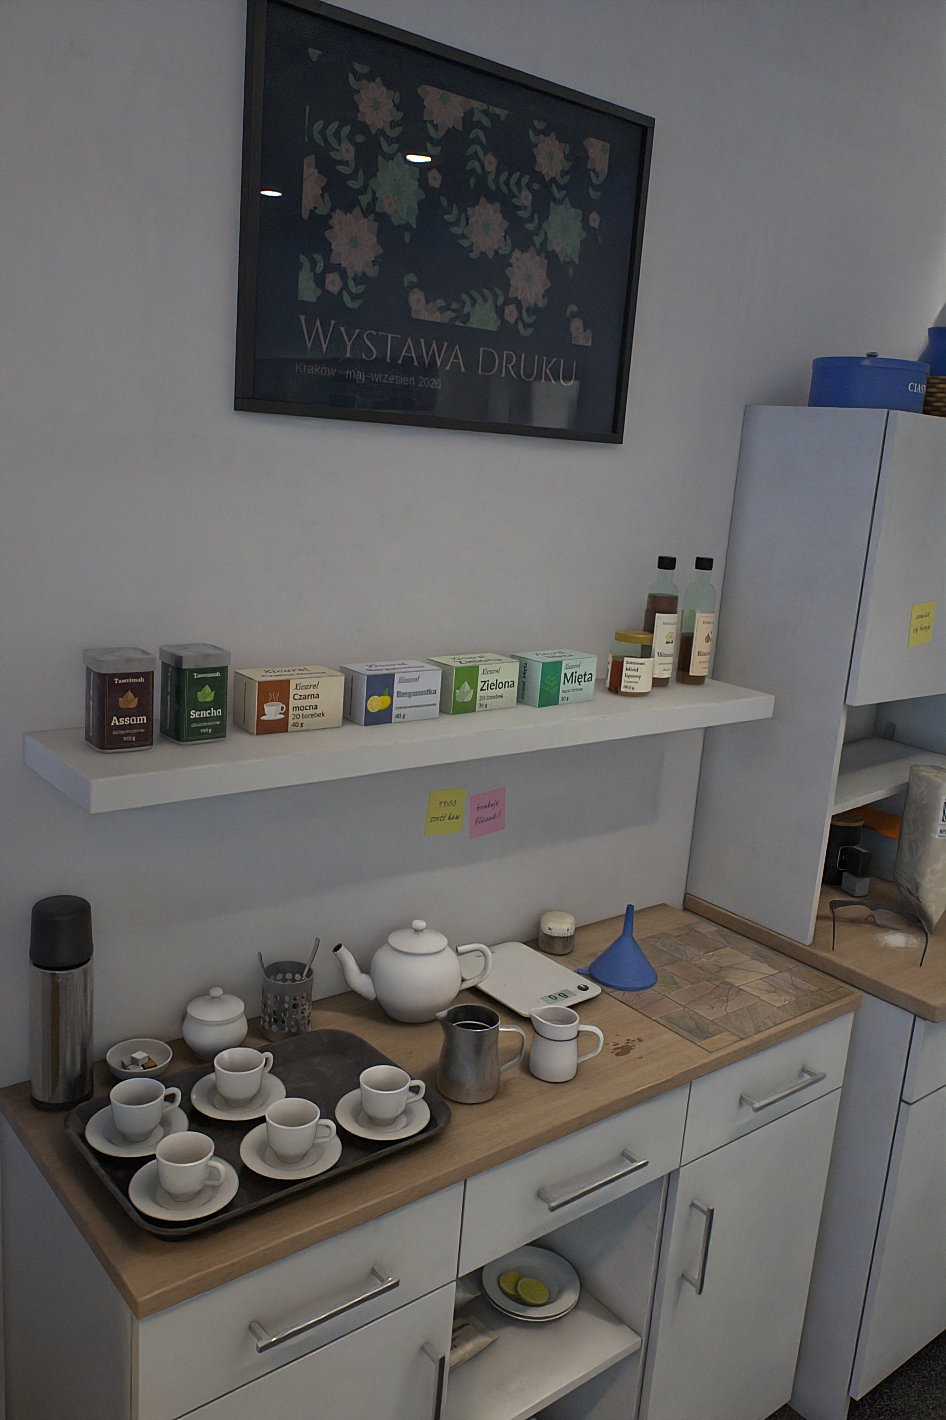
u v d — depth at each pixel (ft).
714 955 6.670
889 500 6.248
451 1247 4.663
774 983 6.366
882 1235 6.589
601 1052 5.495
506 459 5.825
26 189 4.152
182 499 4.784
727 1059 5.603
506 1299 5.940
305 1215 4.185
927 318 7.892
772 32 6.359
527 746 5.334
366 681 5.022
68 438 4.438
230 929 5.392
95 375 4.450
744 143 6.408
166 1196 4.173
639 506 6.506
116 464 4.578
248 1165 4.329
